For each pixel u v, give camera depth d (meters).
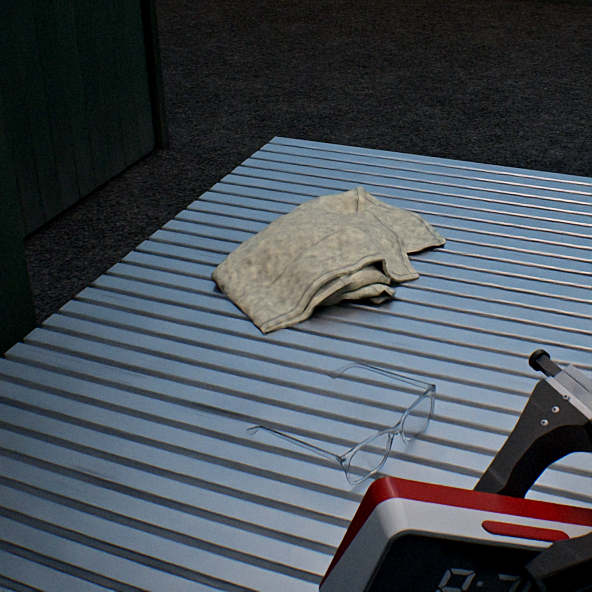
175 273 1.296
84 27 3.206
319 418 1.002
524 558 0.467
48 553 0.831
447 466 0.934
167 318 1.189
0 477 0.924
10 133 2.929
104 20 3.305
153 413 1.013
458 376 1.064
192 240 1.371
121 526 0.862
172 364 1.095
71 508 0.883
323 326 1.162
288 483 0.925
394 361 1.093
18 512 0.878
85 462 0.942
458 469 0.930
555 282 1.248
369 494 0.473
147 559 0.829
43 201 3.118
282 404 1.030
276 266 1.235
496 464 0.517
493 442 0.961
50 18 3.036
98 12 3.267
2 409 1.021
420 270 1.281
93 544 0.851
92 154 3.338
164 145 3.740
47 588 0.794
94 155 3.349
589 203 1.453
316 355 1.107
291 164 1.623
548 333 1.137
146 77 3.592
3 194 1.550
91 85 3.283
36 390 1.052
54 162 3.147
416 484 0.479
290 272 1.220
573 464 0.927
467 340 1.128
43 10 2.999
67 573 0.825
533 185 1.515
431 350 1.111
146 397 1.039
